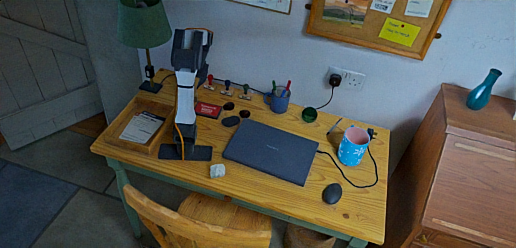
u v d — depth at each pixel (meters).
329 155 1.420
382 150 1.471
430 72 1.357
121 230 1.906
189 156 1.338
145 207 1.006
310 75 1.531
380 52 1.367
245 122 1.485
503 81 1.295
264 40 1.487
